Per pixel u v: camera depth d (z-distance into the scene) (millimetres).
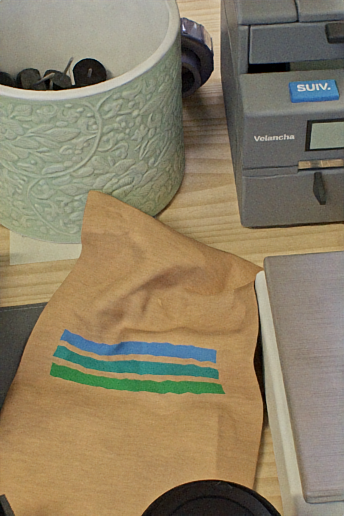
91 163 814
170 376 765
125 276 797
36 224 867
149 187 867
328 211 868
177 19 815
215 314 789
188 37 953
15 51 927
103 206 811
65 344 791
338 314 712
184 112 989
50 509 714
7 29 906
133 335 781
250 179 834
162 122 835
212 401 763
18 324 823
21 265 869
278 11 781
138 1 881
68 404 761
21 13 904
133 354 776
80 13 918
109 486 716
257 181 836
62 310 806
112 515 706
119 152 817
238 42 797
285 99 791
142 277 787
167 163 873
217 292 824
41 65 952
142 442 737
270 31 790
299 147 810
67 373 784
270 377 716
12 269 866
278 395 698
